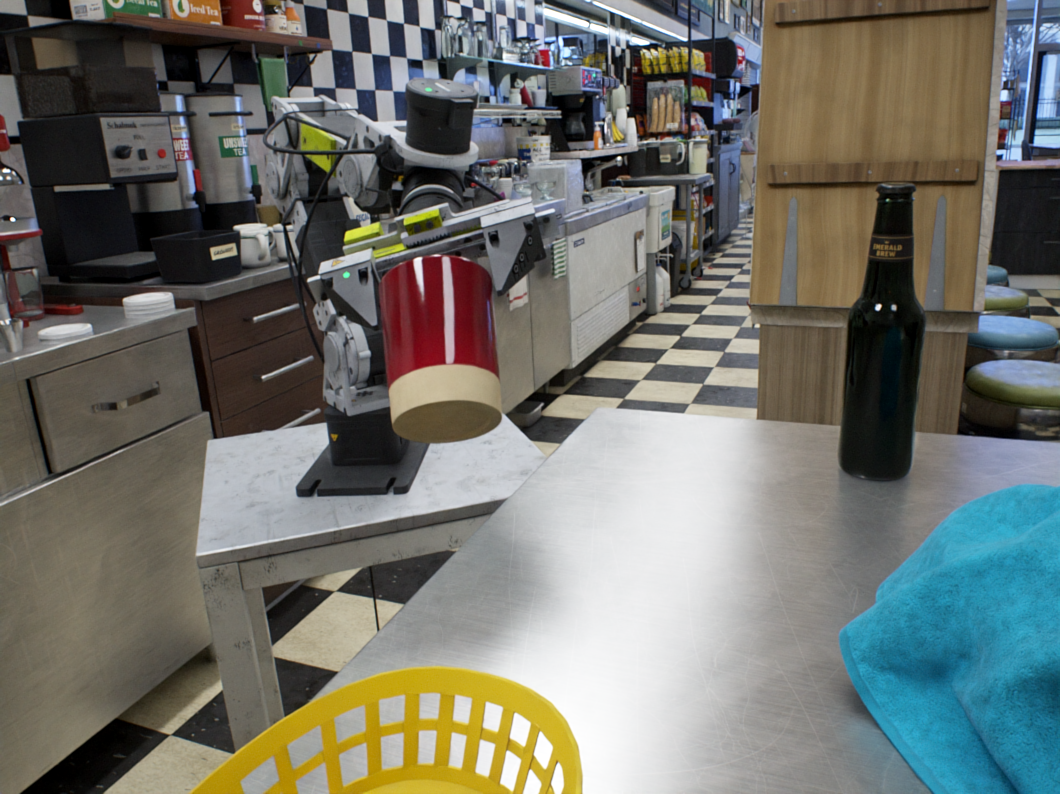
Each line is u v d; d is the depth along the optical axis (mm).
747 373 4060
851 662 410
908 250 614
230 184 2369
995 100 1709
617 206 4381
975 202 1753
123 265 1872
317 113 966
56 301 1948
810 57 1843
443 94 676
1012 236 5606
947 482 650
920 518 594
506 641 475
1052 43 12096
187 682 1900
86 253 1972
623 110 5835
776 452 727
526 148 4482
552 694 428
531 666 451
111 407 1538
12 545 1392
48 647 1469
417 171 747
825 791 355
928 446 723
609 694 425
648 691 426
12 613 1399
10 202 1968
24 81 1818
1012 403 2345
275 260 2118
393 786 367
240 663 840
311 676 1904
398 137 721
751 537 580
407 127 702
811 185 1873
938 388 1892
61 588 1488
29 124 1842
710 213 7684
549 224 648
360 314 603
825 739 386
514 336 3232
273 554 826
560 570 549
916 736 380
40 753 1464
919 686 390
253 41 2420
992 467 673
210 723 1759
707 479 679
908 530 578
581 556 566
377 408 957
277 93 2542
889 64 1785
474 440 1060
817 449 729
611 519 618
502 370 3147
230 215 2390
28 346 1472
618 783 366
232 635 829
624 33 6590
